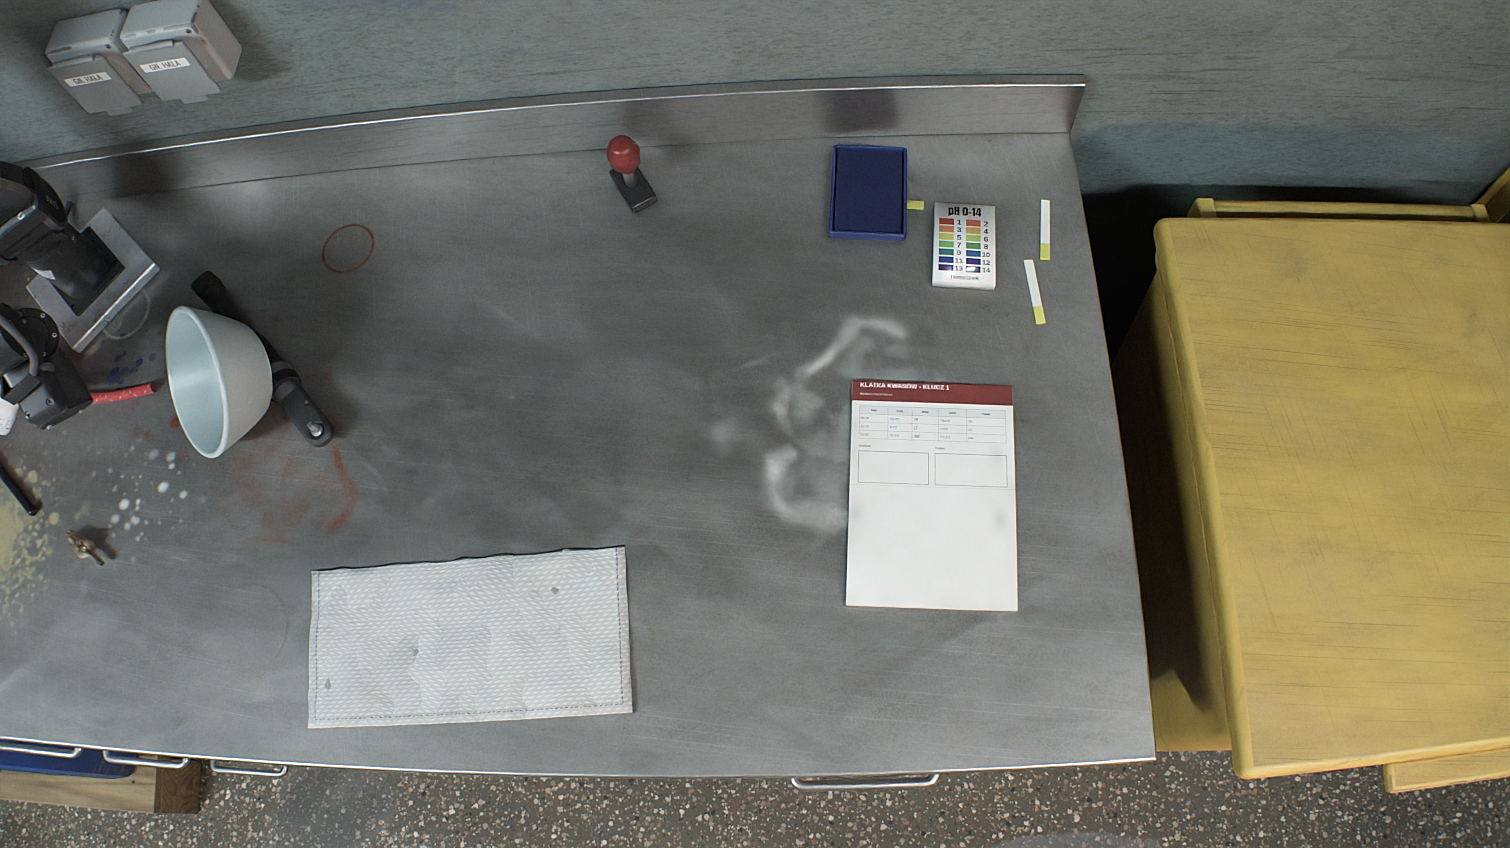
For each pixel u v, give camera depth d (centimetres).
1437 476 83.1
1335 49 89.1
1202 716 89.0
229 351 86.7
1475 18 82.7
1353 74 92.4
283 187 106.6
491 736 84.2
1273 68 92.7
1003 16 88.1
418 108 98.9
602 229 101.3
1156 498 103.2
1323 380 87.2
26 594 91.5
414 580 89.1
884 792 162.3
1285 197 114.7
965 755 81.1
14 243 90.2
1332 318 89.4
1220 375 88.1
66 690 87.6
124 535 93.0
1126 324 148.6
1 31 82.5
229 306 98.3
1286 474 84.4
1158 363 100.5
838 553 87.9
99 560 90.7
